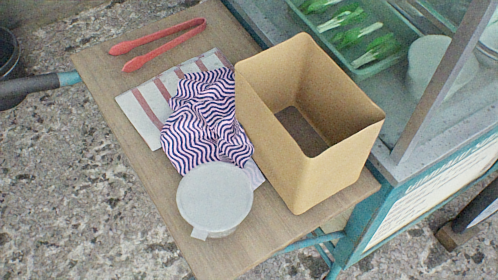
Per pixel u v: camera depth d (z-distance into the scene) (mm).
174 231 808
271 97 893
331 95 811
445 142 861
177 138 874
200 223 816
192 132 888
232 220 820
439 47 974
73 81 1027
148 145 899
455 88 930
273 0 1063
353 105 765
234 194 847
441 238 1661
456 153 921
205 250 790
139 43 1029
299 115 945
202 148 871
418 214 1286
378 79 940
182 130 876
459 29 582
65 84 1021
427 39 978
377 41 961
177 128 870
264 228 813
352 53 972
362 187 859
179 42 1040
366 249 1248
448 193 1295
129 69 988
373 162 857
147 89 966
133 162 881
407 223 1299
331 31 1006
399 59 945
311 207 836
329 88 806
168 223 816
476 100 914
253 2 1058
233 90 926
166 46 1019
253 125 798
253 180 858
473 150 1030
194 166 854
